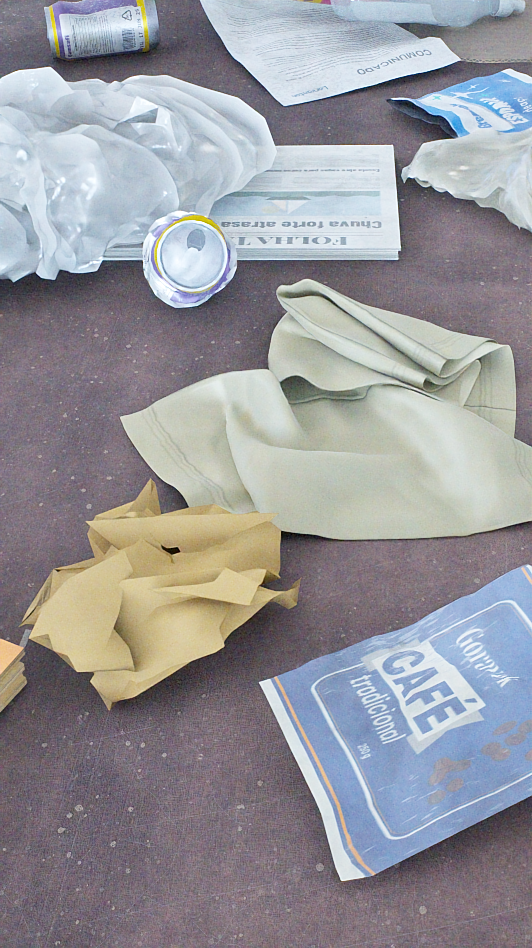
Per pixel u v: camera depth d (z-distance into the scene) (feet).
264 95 4.408
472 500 2.656
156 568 2.393
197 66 4.634
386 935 1.912
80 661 2.183
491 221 3.649
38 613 2.265
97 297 3.385
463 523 2.620
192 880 1.996
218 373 3.089
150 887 1.988
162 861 2.024
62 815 2.098
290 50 4.661
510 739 2.084
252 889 1.980
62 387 3.063
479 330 3.204
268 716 2.249
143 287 3.418
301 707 2.132
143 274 3.472
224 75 4.560
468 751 2.074
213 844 2.046
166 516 2.430
